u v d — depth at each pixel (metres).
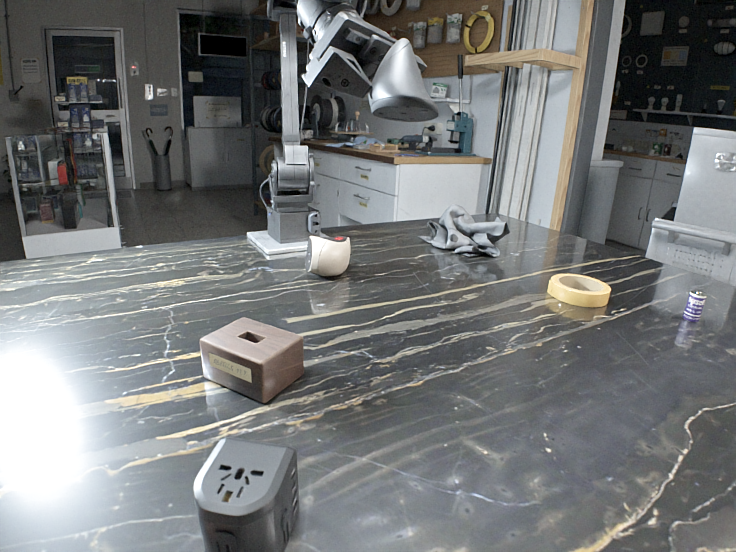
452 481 0.359
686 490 0.347
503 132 2.248
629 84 4.040
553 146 2.027
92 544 0.278
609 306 0.734
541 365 0.543
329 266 0.769
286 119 0.914
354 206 2.494
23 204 4.912
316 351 0.554
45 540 0.275
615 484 0.356
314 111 3.460
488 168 2.387
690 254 1.511
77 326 0.578
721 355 0.578
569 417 0.445
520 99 2.037
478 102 2.391
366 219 2.399
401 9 2.795
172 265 0.830
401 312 0.677
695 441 0.407
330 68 0.417
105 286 0.717
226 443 0.297
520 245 1.082
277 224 0.958
